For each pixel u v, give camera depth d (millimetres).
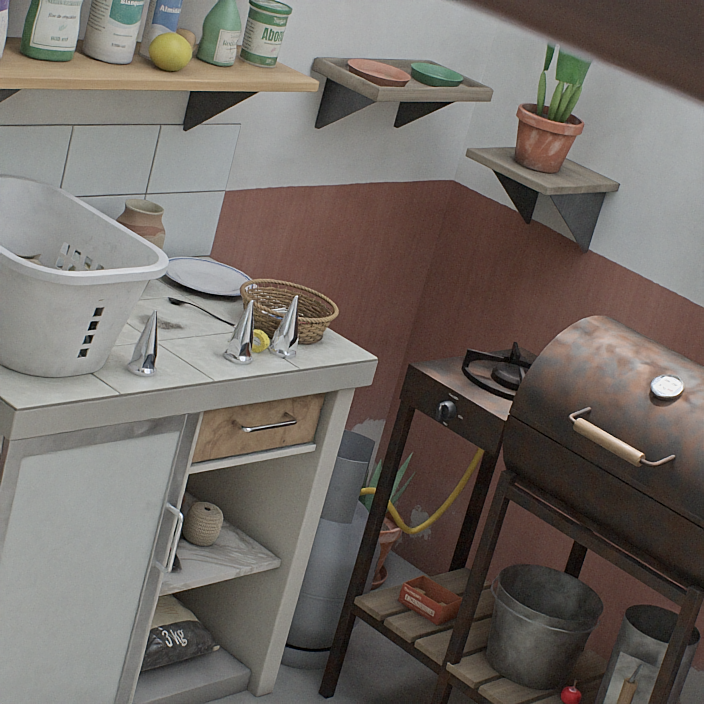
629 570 3645
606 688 3825
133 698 3943
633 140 4356
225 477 4161
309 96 4235
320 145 4328
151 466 3584
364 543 4103
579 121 4319
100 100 3819
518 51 4552
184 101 3979
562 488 3749
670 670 3601
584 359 3745
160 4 3668
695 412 3598
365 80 4098
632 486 3936
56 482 3425
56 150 3785
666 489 3564
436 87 4208
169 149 3997
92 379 3444
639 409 3639
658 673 3620
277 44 3876
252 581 4132
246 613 4154
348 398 3941
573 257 4497
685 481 3542
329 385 3828
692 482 3534
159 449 3580
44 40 3476
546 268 4553
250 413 3782
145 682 4009
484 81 4629
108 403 3406
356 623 4320
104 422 3419
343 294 4608
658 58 504
